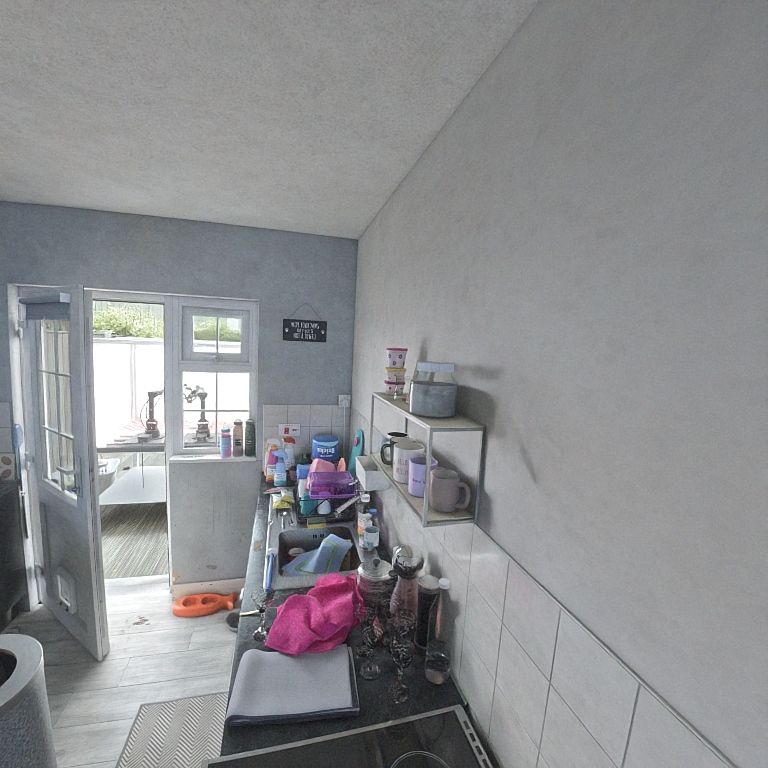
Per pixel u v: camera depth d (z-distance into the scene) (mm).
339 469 2234
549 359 677
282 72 951
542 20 696
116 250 2137
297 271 2433
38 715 1021
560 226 653
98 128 1233
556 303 662
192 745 1528
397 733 814
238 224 2290
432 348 1216
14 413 2091
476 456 926
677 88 446
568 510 621
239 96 1055
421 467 1003
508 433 796
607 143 553
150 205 1995
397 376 1324
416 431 1343
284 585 1339
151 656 1976
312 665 982
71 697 1691
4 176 1629
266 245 2362
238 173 1571
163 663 1939
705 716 396
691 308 434
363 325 2279
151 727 1587
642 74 493
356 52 873
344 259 2507
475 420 935
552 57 671
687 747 405
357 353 2443
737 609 375
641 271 499
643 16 487
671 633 442
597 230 573
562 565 629
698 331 426
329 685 924
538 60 710
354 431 2446
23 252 2009
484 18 756
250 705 851
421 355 1312
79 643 2013
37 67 929
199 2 741
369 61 901
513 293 789
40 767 1014
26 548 2192
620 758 489
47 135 1277
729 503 389
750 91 368
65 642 2009
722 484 396
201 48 871
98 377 3415
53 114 1148
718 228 404
